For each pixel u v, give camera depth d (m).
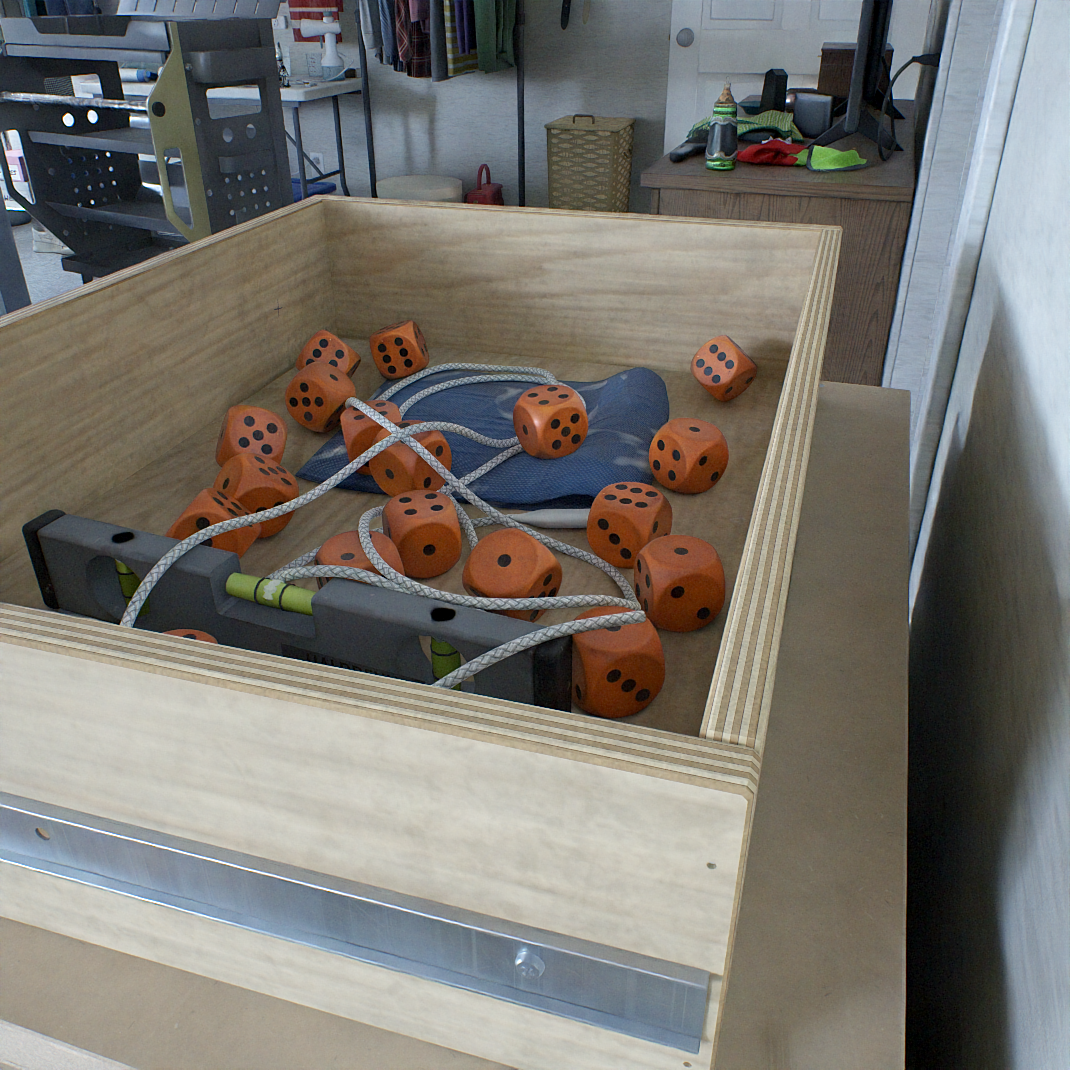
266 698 0.208
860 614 0.426
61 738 0.237
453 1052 0.253
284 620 0.363
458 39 3.676
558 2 3.985
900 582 0.448
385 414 0.492
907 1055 0.431
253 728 0.214
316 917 0.240
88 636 0.224
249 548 0.452
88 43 2.495
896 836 0.316
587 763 0.190
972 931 0.341
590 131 3.828
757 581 0.244
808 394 0.353
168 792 0.235
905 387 1.688
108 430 0.498
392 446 0.461
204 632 0.342
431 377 0.629
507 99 4.232
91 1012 0.263
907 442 0.583
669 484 0.495
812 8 3.584
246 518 0.397
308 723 0.208
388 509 0.421
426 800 0.209
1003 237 0.555
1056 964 0.241
